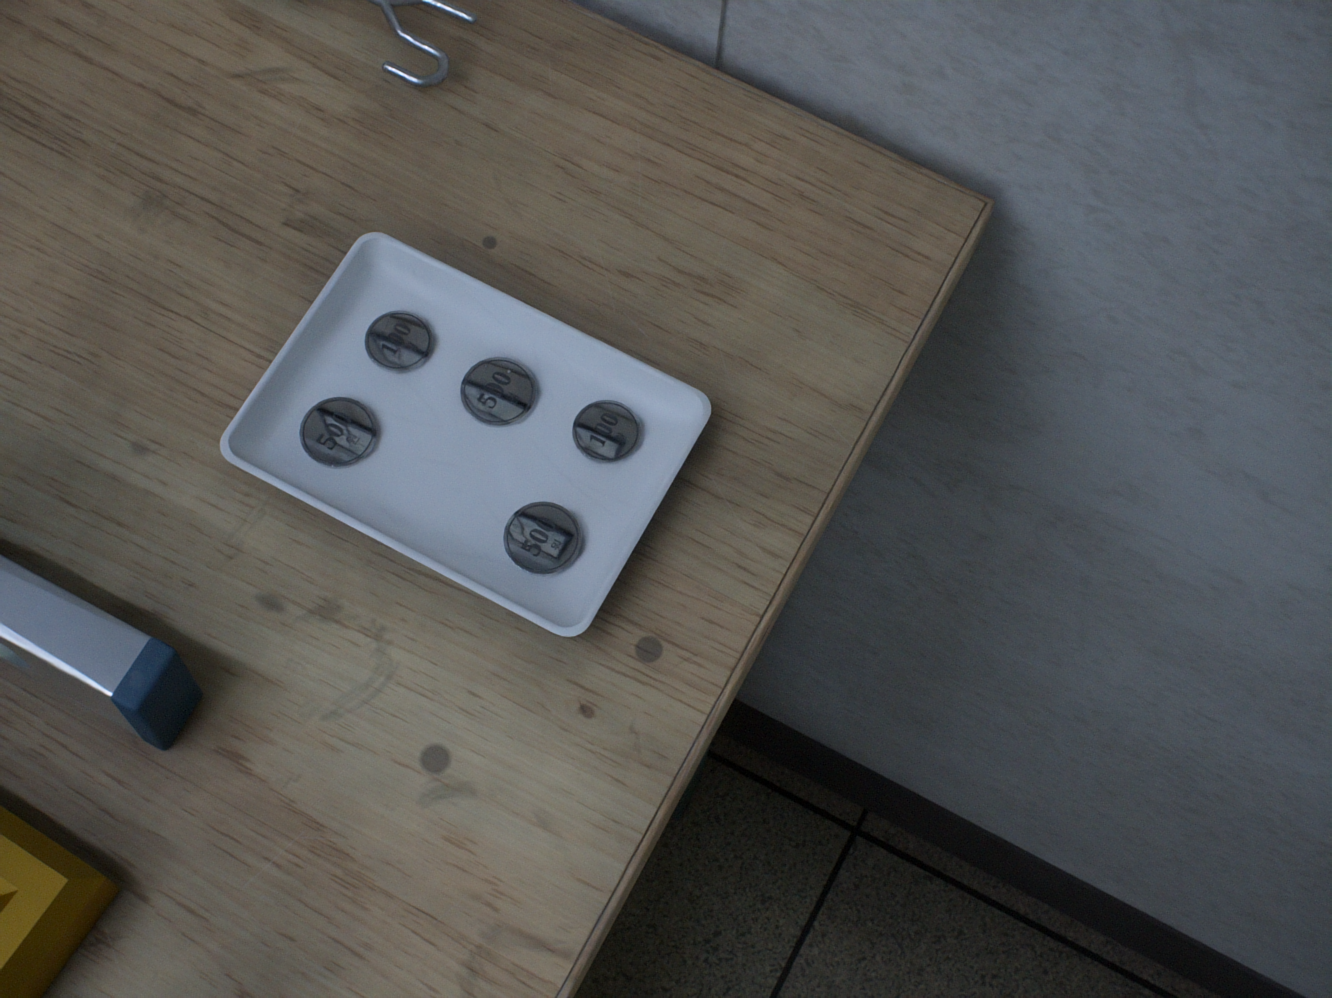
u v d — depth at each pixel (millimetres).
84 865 566
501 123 695
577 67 705
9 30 702
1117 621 968
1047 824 1297
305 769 601
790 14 675
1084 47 614
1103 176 666
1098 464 841
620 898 591
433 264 654
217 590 622
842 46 676
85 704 600
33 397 646
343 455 636
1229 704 987
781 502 642
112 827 591
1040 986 1423
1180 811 1152
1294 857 1124
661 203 685
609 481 639
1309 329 682
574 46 709
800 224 684
